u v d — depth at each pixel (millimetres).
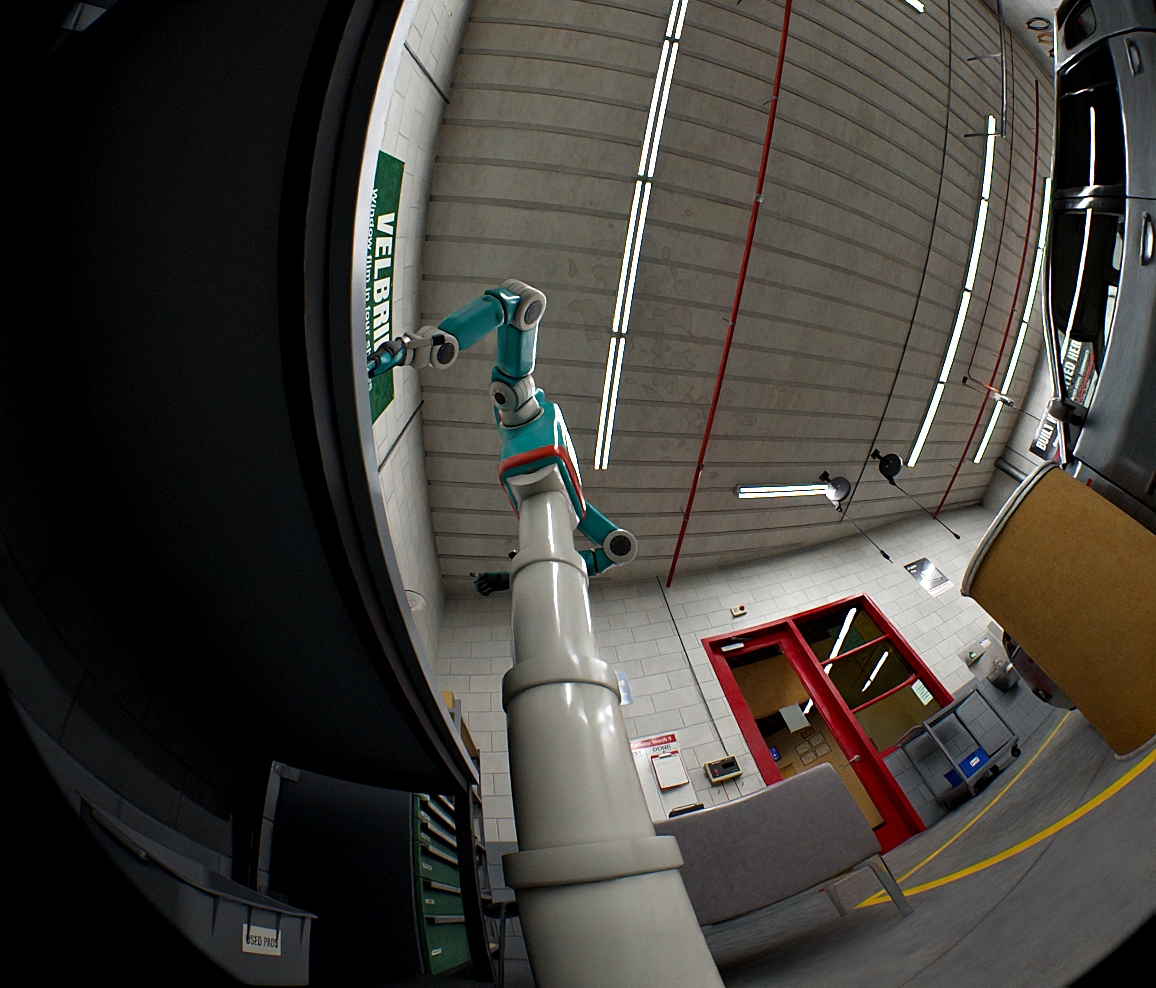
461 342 608
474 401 3218
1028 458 5362
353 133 254
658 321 3366
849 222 3423
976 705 2540
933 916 287
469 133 2387
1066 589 660
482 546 3788
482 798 1982
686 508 3971
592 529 952
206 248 233
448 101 2199
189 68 123
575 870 167
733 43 2511
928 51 2768
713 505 4312
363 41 209
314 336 289
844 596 4210
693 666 3413
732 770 2349
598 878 163
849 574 4546
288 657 455
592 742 296
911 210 3515
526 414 882
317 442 311
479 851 1553
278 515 368
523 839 206
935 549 4856
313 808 529
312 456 314
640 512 4097
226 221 233
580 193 2800
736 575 4590
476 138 2418
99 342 181
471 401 3210
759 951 565
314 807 534
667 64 2462
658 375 3558
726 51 2536
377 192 1586
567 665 369
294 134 201
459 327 595
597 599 4156
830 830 762
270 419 328
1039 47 2611
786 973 309
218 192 216
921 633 3555
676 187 2943
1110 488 866
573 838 202
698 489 4154
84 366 171
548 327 3139
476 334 632
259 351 299
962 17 2582
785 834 784
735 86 2688
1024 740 1962
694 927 139
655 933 123
